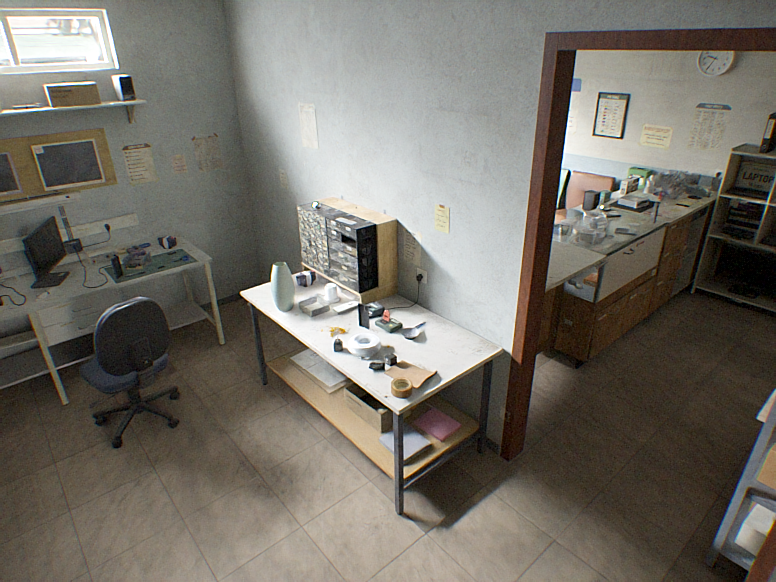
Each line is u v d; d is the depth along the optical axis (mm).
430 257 2879
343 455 2952
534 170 2158
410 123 2672
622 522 2494
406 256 3045
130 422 3234
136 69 3612
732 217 4599
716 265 4644
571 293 3540
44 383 3627
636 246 3551
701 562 2283
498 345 2670
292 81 3432
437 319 2905
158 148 3893
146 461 2921
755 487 2061
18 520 2546
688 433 3057
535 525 2491
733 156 4252
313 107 3326
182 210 4179
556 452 2940
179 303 4328
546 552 2354
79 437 3109
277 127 3783
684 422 3148
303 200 3813
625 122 5176
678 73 4658
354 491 2709
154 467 2878
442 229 2728
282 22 3309
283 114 3657
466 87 2316
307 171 3639
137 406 3191
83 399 3454
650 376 3595
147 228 4038
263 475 2817
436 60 2404
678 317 4363
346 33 2848
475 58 2228
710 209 4451
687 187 4395
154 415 3295
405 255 3049
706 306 4539
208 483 2768
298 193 3840
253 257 4777
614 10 1722
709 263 4838
